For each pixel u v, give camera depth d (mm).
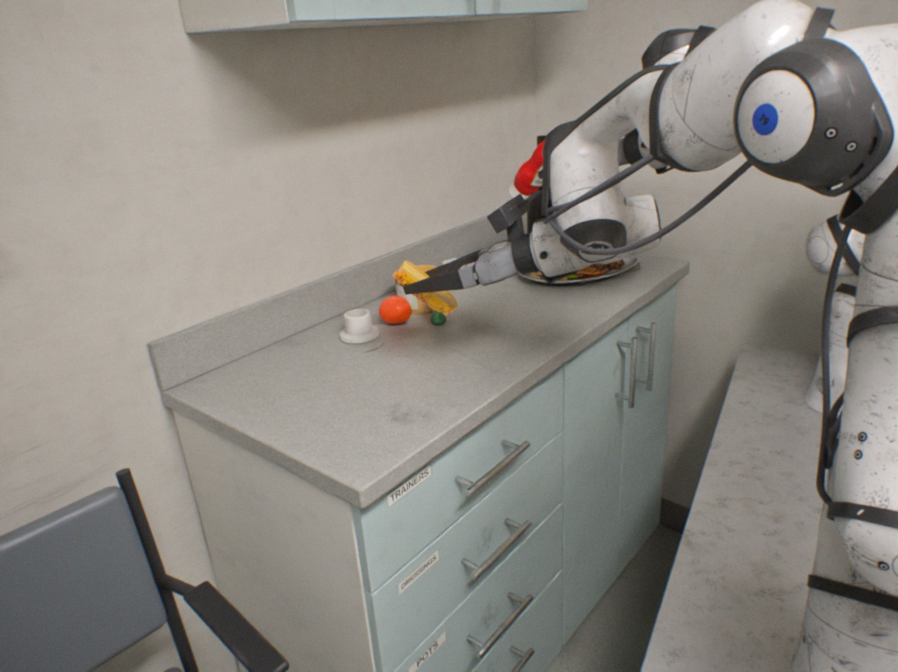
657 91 688
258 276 1293
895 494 516
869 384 550
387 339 1318
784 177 534
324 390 1140
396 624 1044
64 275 1026
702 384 1854
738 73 600
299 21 945
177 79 1095
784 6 586
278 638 1258
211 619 1006
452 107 1618
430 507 1047
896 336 524
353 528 944
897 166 487
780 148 514
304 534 1044
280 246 1318
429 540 1065
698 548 1005
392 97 1462
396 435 995
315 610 1113
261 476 1069
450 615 1164
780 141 511
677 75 663
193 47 1105
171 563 1282
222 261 1227
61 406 1064
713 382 1831
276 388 1158
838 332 1267
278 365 1241
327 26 1202
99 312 1078
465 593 1186
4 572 934
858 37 506
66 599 993
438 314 1354
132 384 1145
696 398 1881
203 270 1202
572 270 1010
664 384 1746
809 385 1371
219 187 1192
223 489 1181
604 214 869
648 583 1895
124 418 1147
